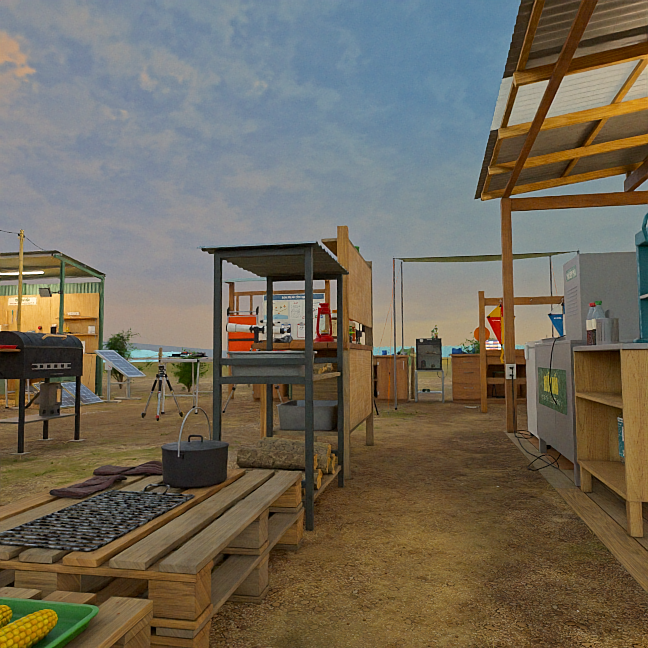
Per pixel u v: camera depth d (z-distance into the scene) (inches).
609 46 124.90
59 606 38.81
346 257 136.75
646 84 148.57
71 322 425.91
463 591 69.38
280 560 80.41
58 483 131.02
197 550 52.60
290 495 85.30
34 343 178.56
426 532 92.80
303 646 56.40
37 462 157.82
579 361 122.72
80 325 424.26
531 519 99.78
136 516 63.29
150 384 628.22
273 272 128.33
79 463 155.96
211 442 82.40
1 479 135.73
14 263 402.62
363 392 165.67
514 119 158.28
